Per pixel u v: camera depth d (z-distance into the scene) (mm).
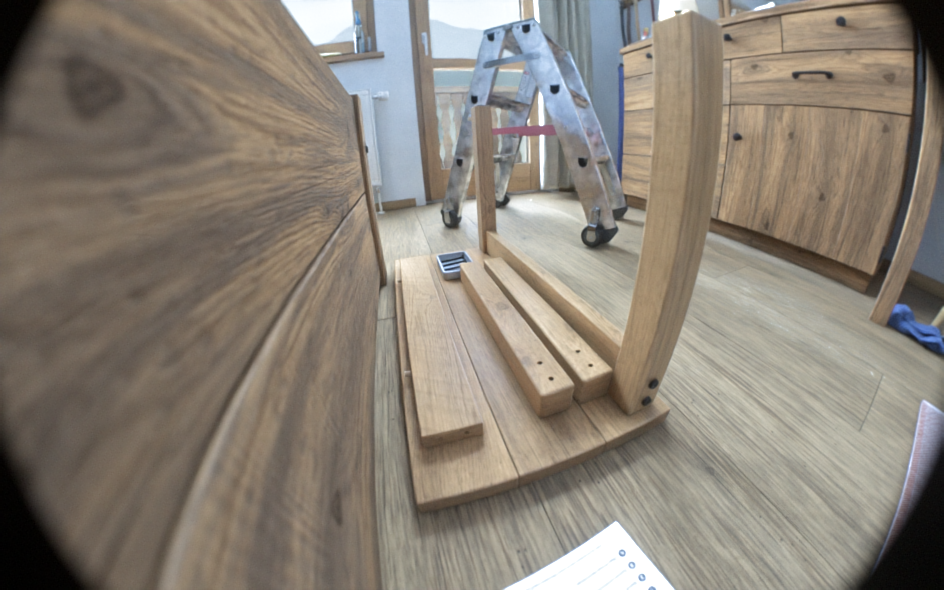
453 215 1185
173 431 51
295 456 115
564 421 303
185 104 69
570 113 812
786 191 626
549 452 268
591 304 587
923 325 218
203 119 81
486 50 871
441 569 183
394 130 1560
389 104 1495
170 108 62
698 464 237
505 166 1429
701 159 181
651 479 238
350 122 494
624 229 1070
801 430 220
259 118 131
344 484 163
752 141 702
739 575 119
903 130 238
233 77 100
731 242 874
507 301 486
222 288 91
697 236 210
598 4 1504
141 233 53
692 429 281
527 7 1494
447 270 723
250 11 105
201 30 70
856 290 455
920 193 200
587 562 175
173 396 55
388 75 1428
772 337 394
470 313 541
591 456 273
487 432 300
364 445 241
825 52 369
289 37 170
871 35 226
